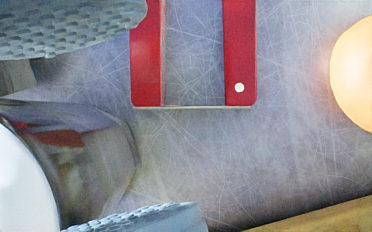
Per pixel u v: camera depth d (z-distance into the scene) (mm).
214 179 289
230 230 290
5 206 151
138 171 295
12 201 151
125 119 294
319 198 282
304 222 256
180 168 291
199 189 291
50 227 154
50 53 132
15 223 152
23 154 154
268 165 285
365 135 277
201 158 289
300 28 278
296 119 281
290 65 280
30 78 271
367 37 228
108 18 116
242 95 270
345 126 278
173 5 286
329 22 275
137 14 117
